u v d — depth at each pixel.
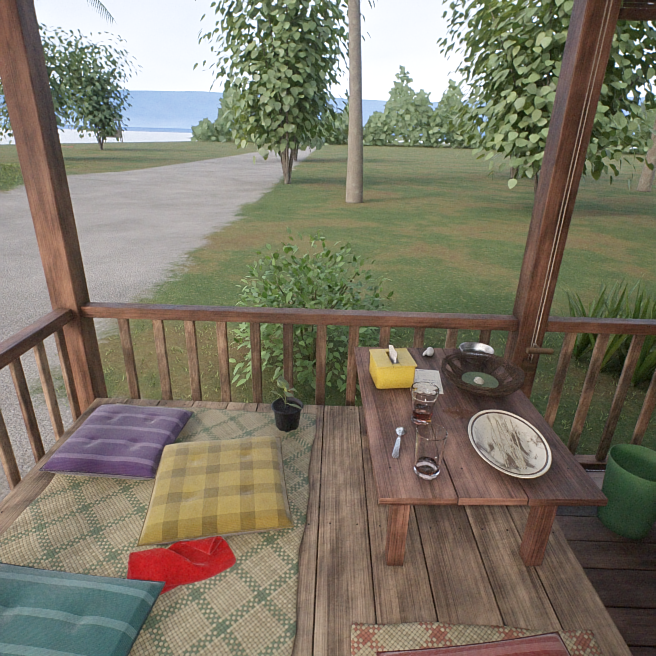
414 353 1.628
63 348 1.718
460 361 1.476
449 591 1.100
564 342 1.794
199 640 0.977
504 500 0.981
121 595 1.000
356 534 1.251
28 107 1.462
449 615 1.045
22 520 1.261
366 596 1.083
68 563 1.141
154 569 1.111
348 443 1.622
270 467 1.394
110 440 1.487
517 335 1.749
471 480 1.028
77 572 1.119
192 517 1.208
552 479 1.037
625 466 1.889
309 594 1.083
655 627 1.461
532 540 1.135
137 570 1.119
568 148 1.479
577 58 1.381
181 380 2.833
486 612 1.054
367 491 1.404
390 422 1.229
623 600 1.544
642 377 2.884
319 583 1.111
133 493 1.367
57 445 1.569
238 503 1.252
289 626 1.005
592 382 1.857
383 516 1.313
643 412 1.908
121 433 1.521
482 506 1.359
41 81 1.479
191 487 1.305
